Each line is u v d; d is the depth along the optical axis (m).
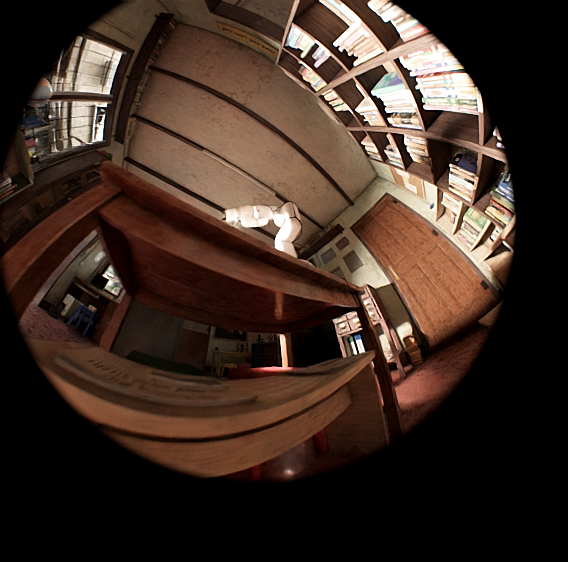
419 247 0.857
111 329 0.274
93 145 0.796
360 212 1.837
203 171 1.790
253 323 0.722
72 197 0.629
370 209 1.669
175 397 0.069
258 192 2.011
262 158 1.690
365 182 1.812
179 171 1.768
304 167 1.749
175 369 0.239
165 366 0.237
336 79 0.488
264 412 0.074
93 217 0.132
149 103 1.090
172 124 1.336
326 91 0.674
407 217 1.089
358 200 1.953
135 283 0.450
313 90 0.787
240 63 0.915
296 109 1.271
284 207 0.716
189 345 1.927
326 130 1.400
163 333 0.473
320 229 2.468
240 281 0.243
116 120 0.906
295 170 1.783
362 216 1.767
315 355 2.533
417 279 0.759
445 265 0.522
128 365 0.103
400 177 1.110
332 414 0.125
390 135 0.555
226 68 0.949
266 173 1.823
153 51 0.535
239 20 0.389
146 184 0.203
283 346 0.688
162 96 1.070
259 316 0.642
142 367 0.125
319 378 0.175
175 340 0.483
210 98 1.182
